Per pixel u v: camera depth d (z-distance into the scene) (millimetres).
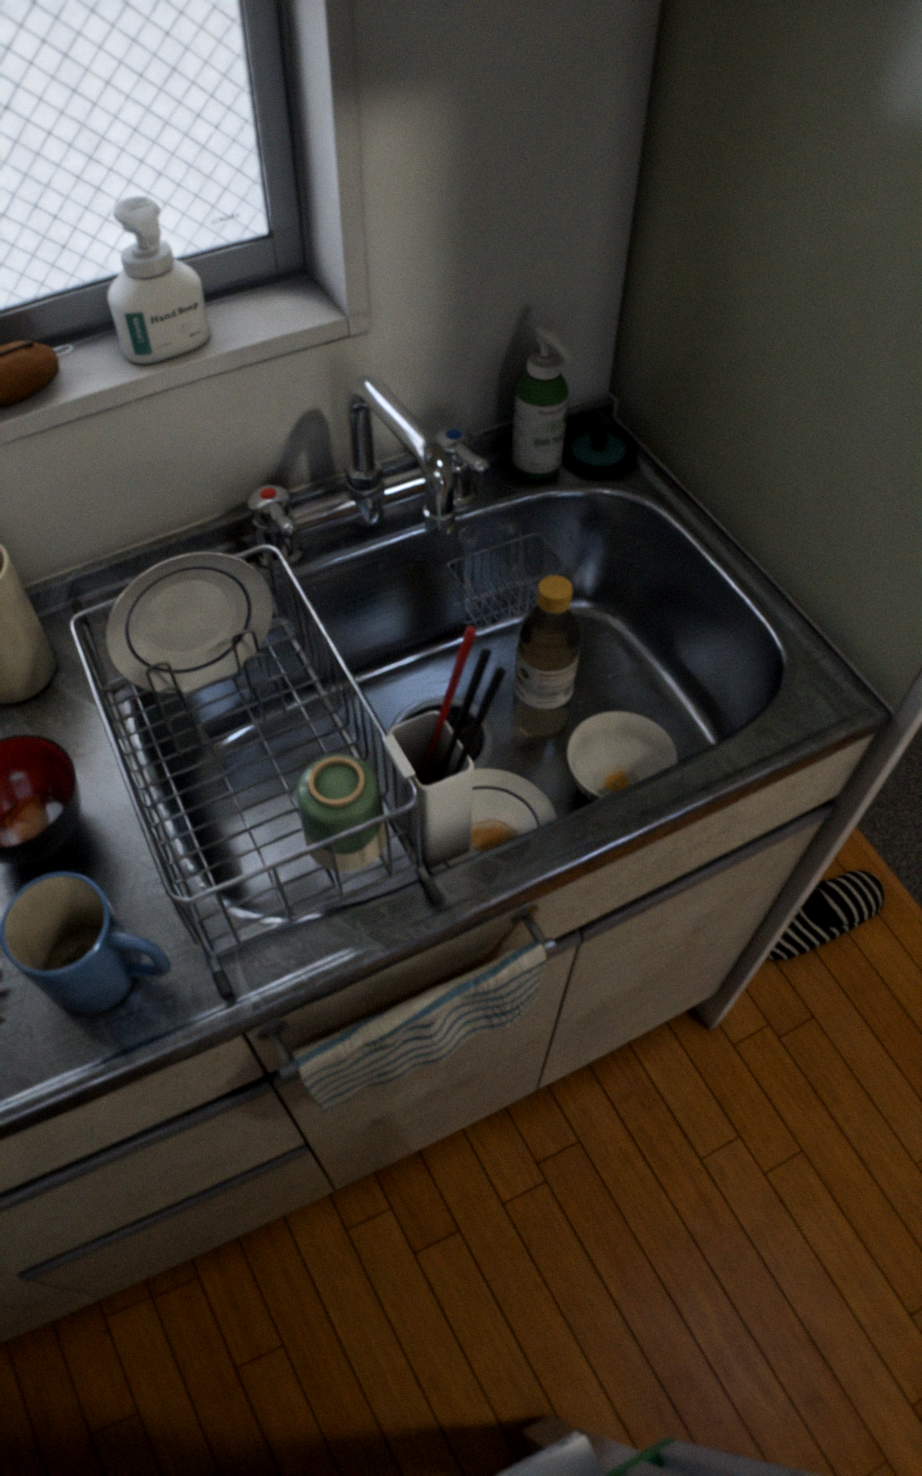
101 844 809
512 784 1042
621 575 1150
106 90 709
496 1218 1422
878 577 840
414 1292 1360
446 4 689
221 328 867
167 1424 1247
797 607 960
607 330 1040
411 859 797
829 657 926
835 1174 1454
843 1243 1394
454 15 699
